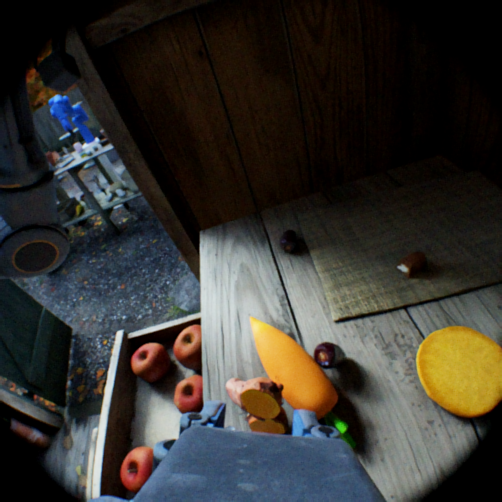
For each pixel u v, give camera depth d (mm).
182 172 515
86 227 3001
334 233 353
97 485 329
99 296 2031
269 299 313
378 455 180
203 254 408
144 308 1790
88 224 3062
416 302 255
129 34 331
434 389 189
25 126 227
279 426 198
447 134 462
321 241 349
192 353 454
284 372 208
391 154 554
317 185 582
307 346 260
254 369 259
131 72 384
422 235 309
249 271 355
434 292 255
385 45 403
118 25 306
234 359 272
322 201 417
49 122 7230
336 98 460
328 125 494
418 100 441
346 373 231
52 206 307
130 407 473
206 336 302
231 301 327
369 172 578
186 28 356
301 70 421
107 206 2473
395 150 548
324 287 297
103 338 1705
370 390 215
